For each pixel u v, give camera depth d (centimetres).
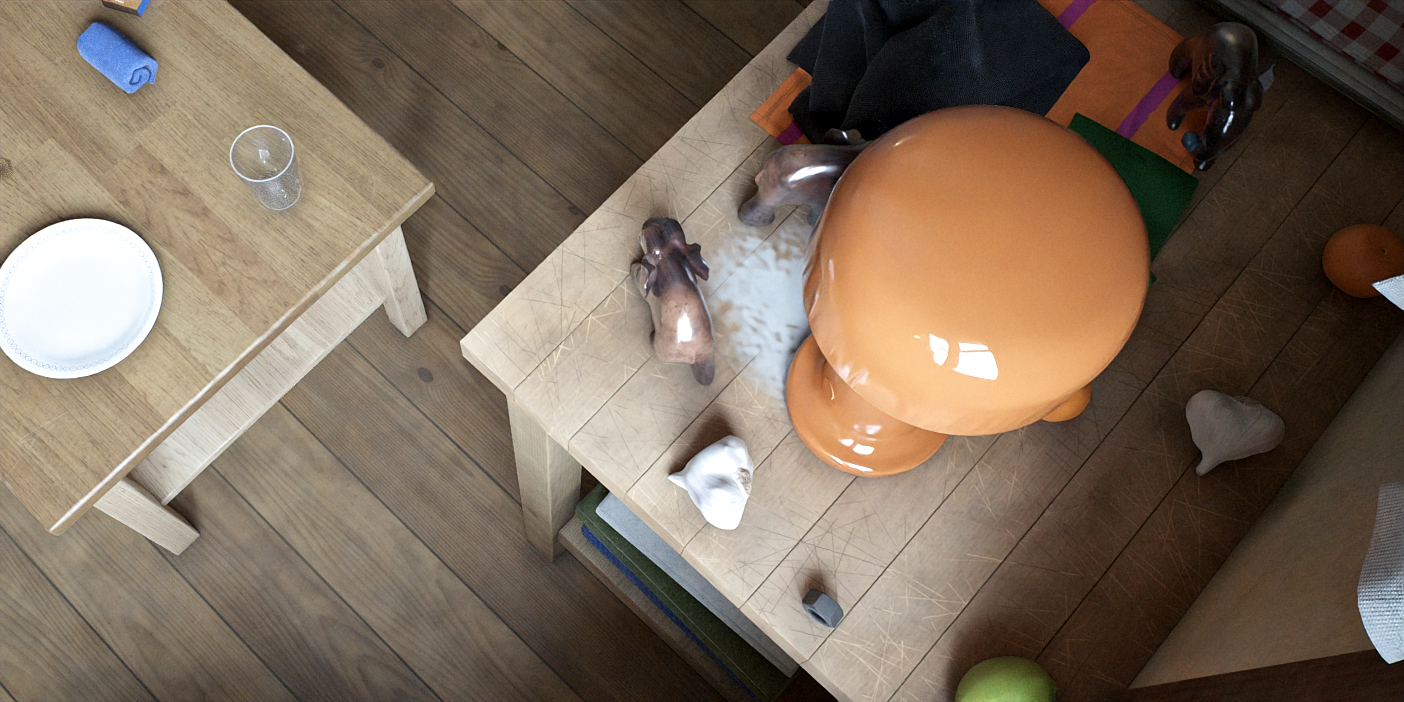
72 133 146.1
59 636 170.0
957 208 65.1
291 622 170.4
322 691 167.2
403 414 180.8
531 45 202.8
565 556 173.3
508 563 173.1
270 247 140.8
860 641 88.8
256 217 142.1
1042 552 90.9
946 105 100.3
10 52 150.1
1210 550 90.9
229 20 151.5
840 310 67.9
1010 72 103.9
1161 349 96.4
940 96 100.3
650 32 203.5
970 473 93.0
